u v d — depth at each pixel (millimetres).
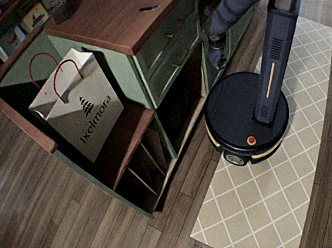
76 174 1374
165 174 1279
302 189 1347
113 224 1237
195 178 1383
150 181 1247
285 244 1203
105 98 758
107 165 775
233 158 1336
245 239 1219
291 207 1299
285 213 1283
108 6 720
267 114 1160
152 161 1090
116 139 824
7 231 1138
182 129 1413
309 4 2275
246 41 1943
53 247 1135
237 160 1343
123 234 1213
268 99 1060
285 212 1286
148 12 679
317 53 1890
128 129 845
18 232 1147
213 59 803
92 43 653
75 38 668
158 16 669
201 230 1240
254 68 1791
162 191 1242
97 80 691
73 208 1265
